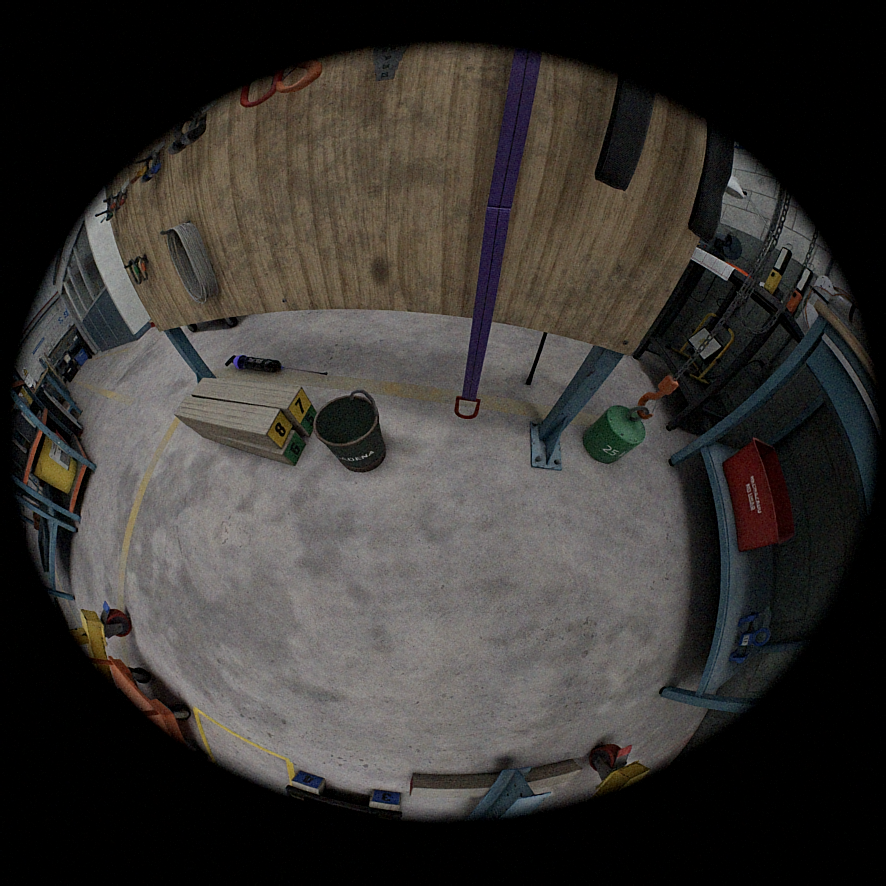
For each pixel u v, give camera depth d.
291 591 0.456
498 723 0.252
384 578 0.511
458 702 0.308
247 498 0.582
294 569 0.492
